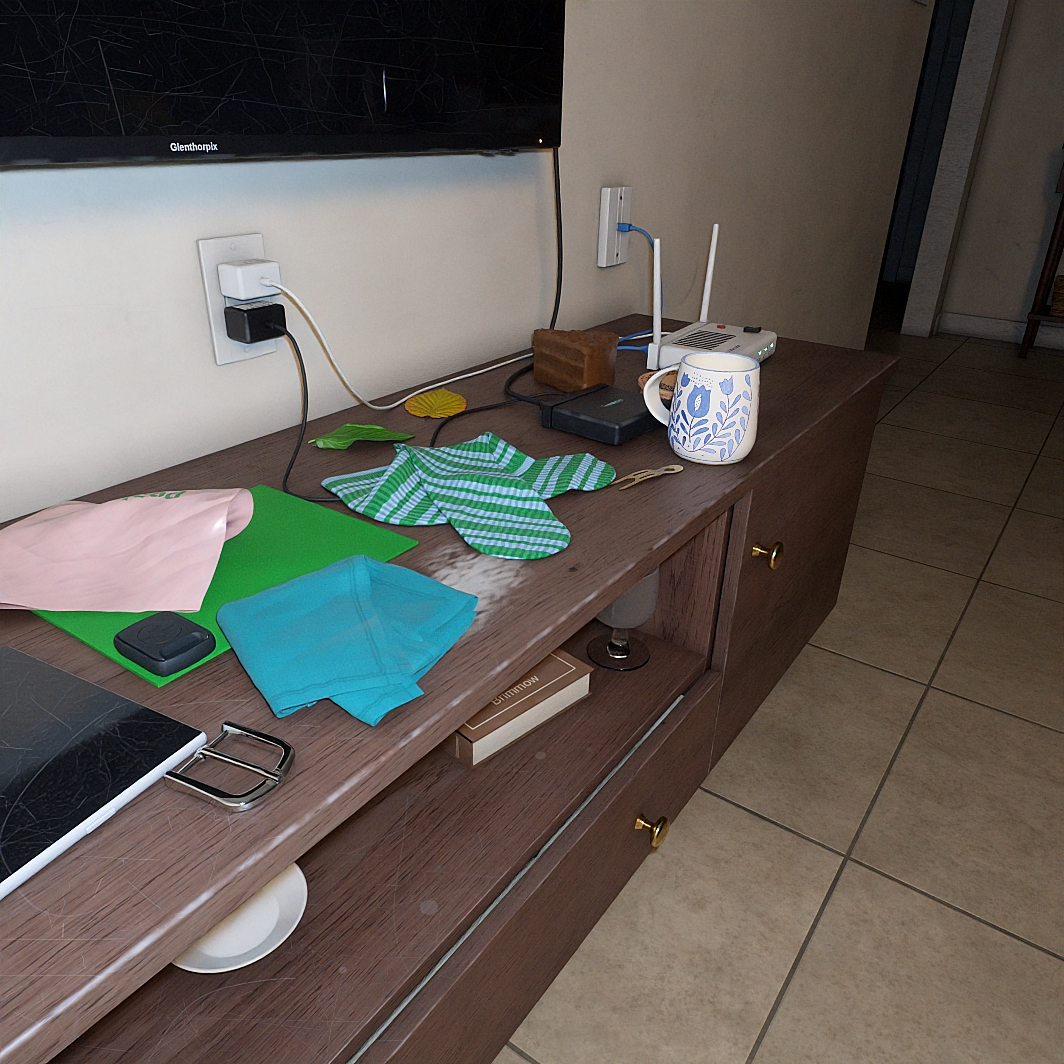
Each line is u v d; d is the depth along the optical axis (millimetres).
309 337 887
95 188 669
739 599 937
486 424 915
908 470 2295
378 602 559
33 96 516
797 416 963
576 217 1228
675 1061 847
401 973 601
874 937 981
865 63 2051
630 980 925
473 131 839
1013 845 1111
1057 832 1133
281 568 615
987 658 1497
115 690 487
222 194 760
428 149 798
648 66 1271
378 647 505
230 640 514
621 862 858
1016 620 1614
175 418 785
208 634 515
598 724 851
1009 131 3401
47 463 699
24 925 347
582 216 1240
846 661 1479
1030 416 2742
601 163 1241
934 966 949
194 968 574
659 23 1262
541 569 628
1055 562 1831
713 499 749
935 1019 893
